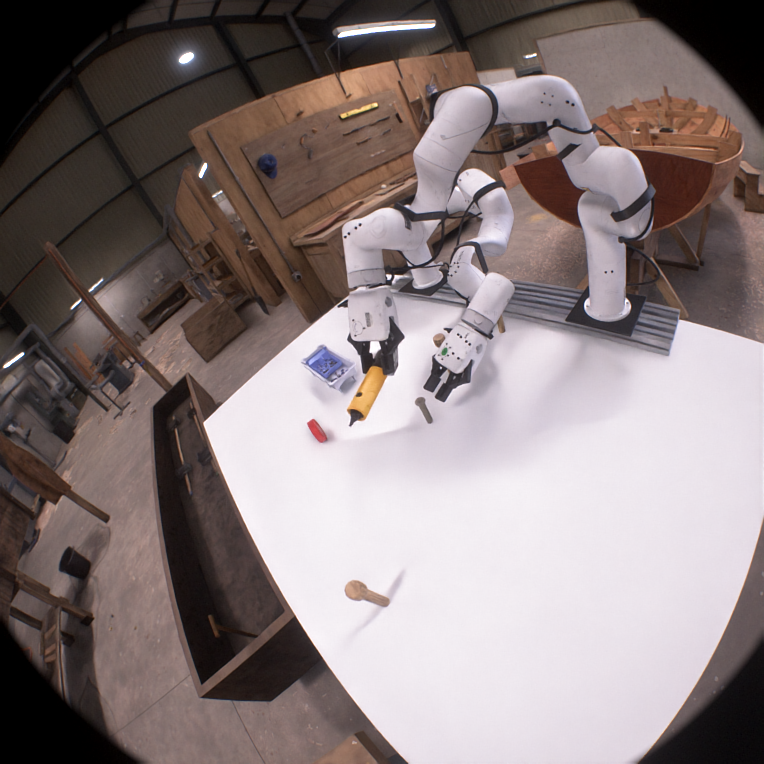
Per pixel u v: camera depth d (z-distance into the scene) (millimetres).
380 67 2885
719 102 2080
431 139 435
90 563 2163
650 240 1457
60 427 5630
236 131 2347
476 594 462
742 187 1946
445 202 545
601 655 311
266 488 839
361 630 483
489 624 417
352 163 3182
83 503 2332
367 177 3377
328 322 1424
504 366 803
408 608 486
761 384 424
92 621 1615
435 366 750
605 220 525
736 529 314
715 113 1383
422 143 447
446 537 558
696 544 342
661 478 444
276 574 630
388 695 383
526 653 362
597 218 541
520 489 564
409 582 521
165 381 2554
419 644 433
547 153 1579
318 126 2785
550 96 355
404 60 3006
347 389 1008
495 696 331
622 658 292
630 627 318
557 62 3511
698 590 296
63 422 5774
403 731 330
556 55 3413
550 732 259
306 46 8774
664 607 310
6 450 1643
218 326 4188
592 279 667
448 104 401
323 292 3544
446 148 435
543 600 410
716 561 306
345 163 3133
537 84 345
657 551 372
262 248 2951
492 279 662
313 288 3452
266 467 902
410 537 587
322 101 2703
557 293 860
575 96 358
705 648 231
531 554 471
